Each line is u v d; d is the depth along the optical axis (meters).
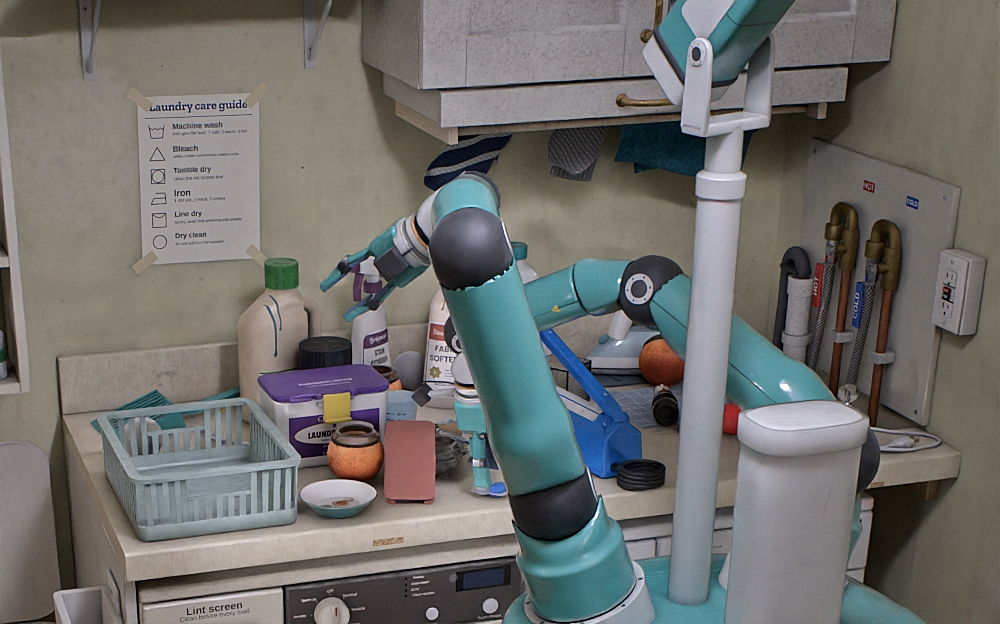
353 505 2.653
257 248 3.054
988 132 2.676
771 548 1.969
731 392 2.297
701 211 2.055
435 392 2.636
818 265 3.015
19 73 2.832
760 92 2.026
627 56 2.761
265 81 2.943
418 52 2.689
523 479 2.082
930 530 2.958
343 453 2.710
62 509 3.157
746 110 2.051
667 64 2.023
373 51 2.901
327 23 2.931
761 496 1.949
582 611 2.163
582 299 2.402
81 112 2.883
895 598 3.087
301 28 2.923
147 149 2.933
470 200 1.982
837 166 3.061
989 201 2.695
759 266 3.336
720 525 2.802
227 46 2.903
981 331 2.755
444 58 2.683
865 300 2.976
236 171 2.989
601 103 2.777
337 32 2.942
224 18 2.883
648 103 2.751
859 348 3.010
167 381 3.092
